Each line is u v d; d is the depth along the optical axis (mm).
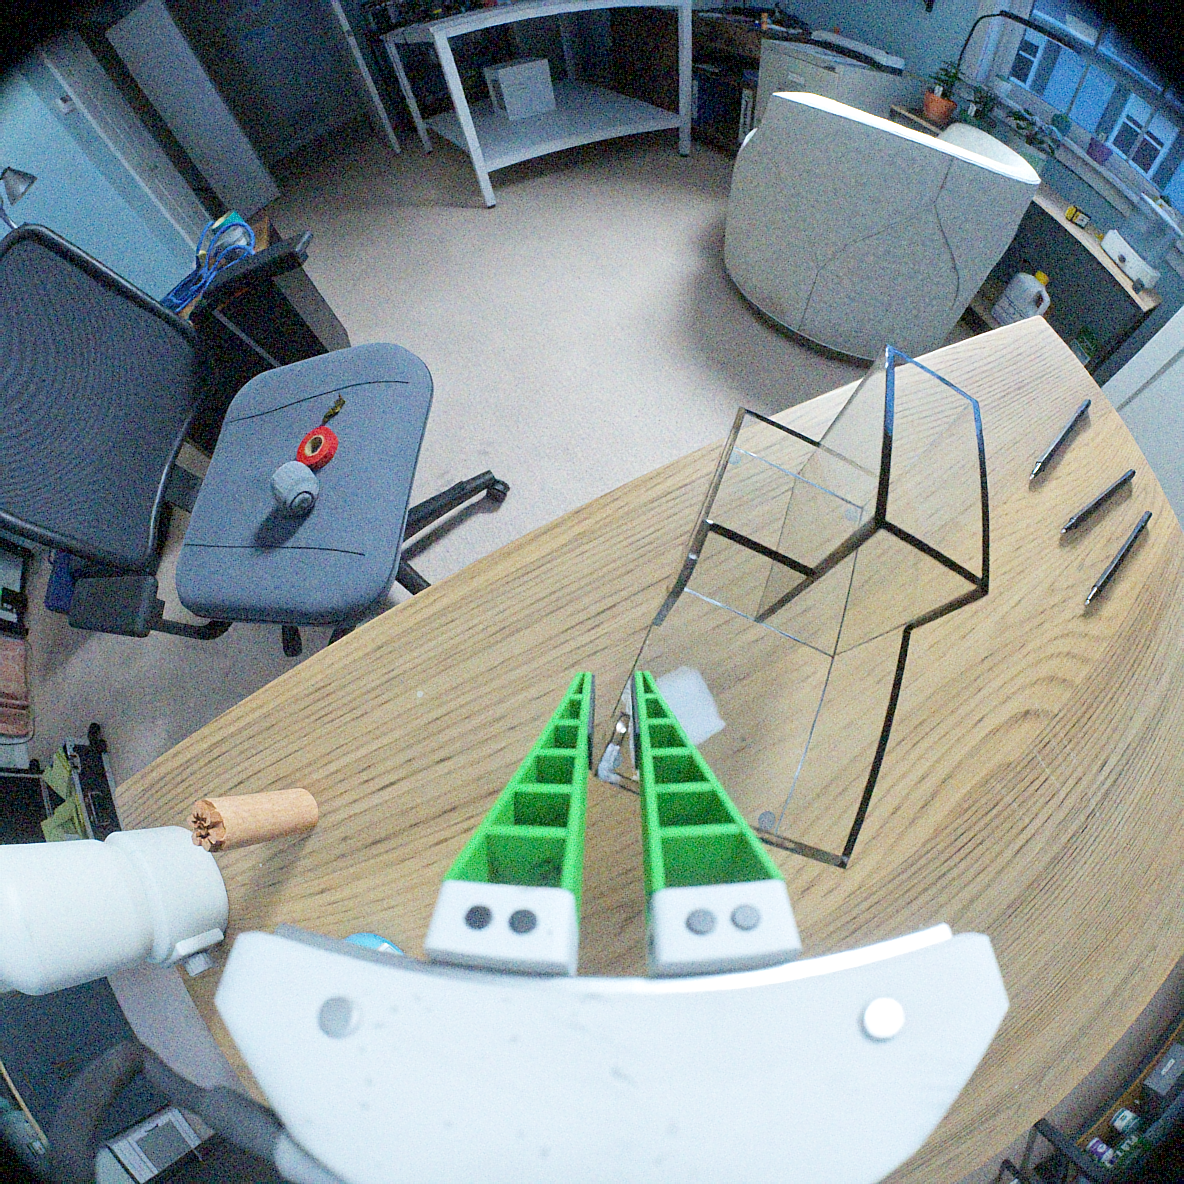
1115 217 390
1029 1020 123
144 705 1085
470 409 1166
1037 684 182
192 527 617
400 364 652
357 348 651
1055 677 181
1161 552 180
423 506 973
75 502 381
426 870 199
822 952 168
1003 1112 96
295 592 550
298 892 201
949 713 188
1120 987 102
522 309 1249
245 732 227
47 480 334
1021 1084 102
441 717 217
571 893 62
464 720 215
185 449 1332
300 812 196
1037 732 176
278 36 1192
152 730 1059
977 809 173
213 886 193
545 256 1315
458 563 1057
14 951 52
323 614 557
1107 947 120
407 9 725
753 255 944
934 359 238
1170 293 360
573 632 220
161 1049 745
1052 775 168
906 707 192
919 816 178
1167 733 149
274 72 1533
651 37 1040
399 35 787
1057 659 183
